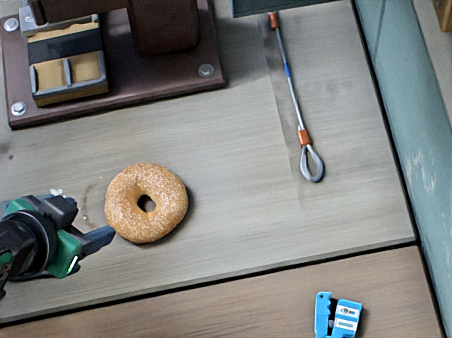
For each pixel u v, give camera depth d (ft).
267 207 3.795
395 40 3.590
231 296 3.681
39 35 3.828
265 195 3.809
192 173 3.814
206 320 3.647
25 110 3.786
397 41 3.564
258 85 3.947
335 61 4.005
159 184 3.698
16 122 3.779
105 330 3.607
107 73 3.861
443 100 3.142
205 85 3.885
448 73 3.025
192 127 3.872
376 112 3.948
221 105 3.910
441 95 3.152
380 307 3.710
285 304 3.687
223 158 3.842
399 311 3.710
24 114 3.784
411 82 3.490
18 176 3.761
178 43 3.836
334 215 3.804
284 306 3.684
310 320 3.675
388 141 3.914
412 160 3.714
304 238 3.768
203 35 3.941
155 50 3.840
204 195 3.791
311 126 3.909
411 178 3.787
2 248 2.719
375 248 3.793
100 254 3.692
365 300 3.713
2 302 3.608
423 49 3.245
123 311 3.633
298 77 3.971
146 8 3.573
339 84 3.974
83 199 3.752
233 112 3.904
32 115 3.785
